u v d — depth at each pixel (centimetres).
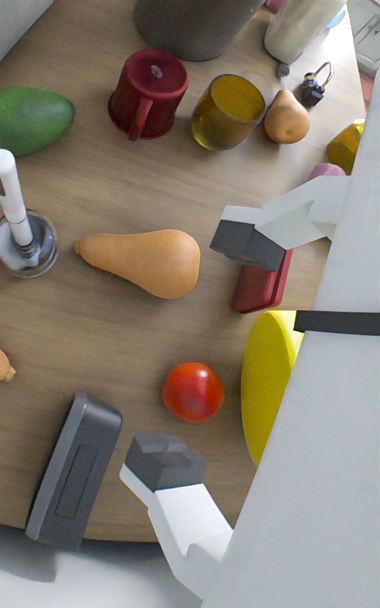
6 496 13.7
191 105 47.1
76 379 23.2
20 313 23.3
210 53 51.3
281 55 63.3
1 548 9.8
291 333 24.2
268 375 24.7
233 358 32.4
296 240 10.4
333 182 8.9
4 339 21.3
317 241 47.3
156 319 30.3
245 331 34.8
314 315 6.2
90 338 25.9
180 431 25.4
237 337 33.9
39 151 31.5
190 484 6.8
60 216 29.9
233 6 41.7
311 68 70.0
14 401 19.0
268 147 51.4
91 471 15.8
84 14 43.7
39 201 29.2
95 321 26.9
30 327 23.2
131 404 24.6
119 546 17.1
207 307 34.0
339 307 6.1
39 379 21.3
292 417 5.2
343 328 5.6
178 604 10.7
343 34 88.6
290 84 62.9
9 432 17.2
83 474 15.3
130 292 30.3
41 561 10.7
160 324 30.3
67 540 11.5
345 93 72.5
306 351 5.9
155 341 29.1
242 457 26.6
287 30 59.3
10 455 16.1
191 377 25.4
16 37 34.1
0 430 16.9
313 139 58.4
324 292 6.5
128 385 25.4
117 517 17.6
